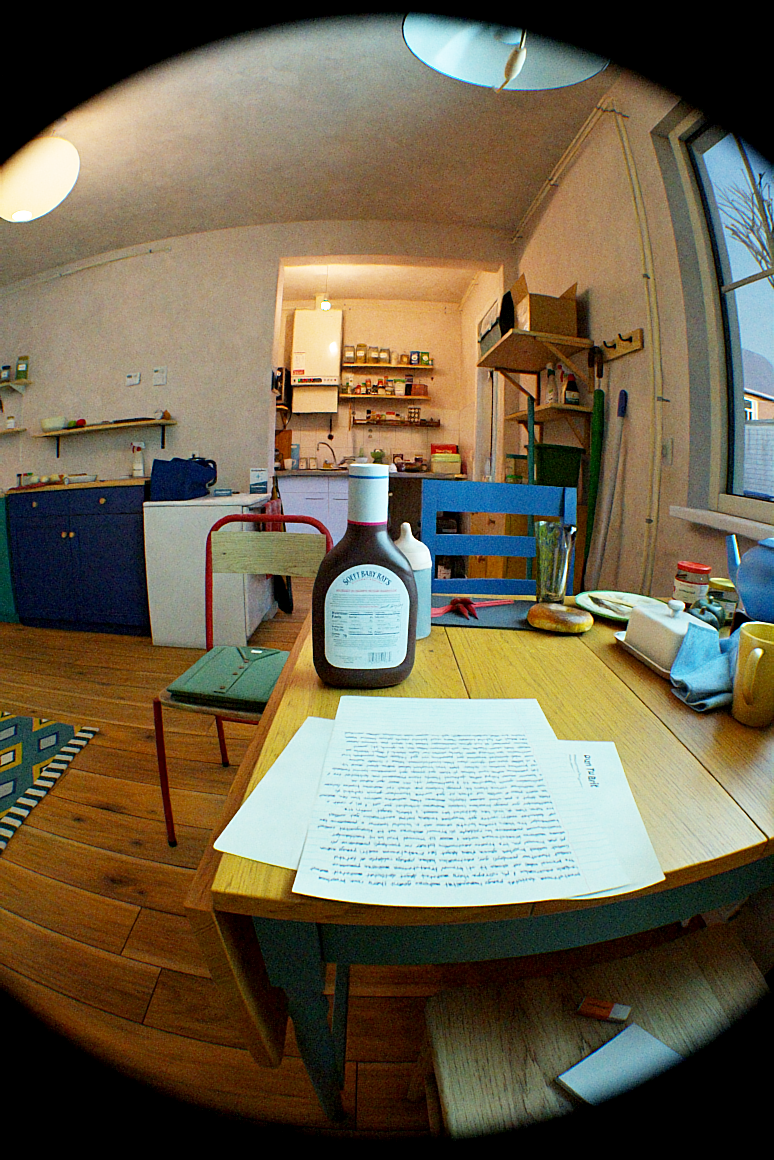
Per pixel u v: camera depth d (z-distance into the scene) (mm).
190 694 1112
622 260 1421
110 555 2690
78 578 2708
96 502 2613
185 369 2926
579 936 315
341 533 4496
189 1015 661
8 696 1869
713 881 310
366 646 553
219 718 1571
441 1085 296
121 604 2754
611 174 1314
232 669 1243
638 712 506
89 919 852
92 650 2542
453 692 568
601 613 811
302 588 4077
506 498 1310
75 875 986
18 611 2750
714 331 1054
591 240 1645
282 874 284
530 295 1765
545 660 662
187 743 1757
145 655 2549
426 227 2738
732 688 503
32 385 2889
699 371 1151
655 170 1020
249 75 1116
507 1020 380
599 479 1852
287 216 2617
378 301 4562
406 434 4862
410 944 310
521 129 1526
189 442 3033
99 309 2794
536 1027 364
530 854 304
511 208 2404
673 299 1154
